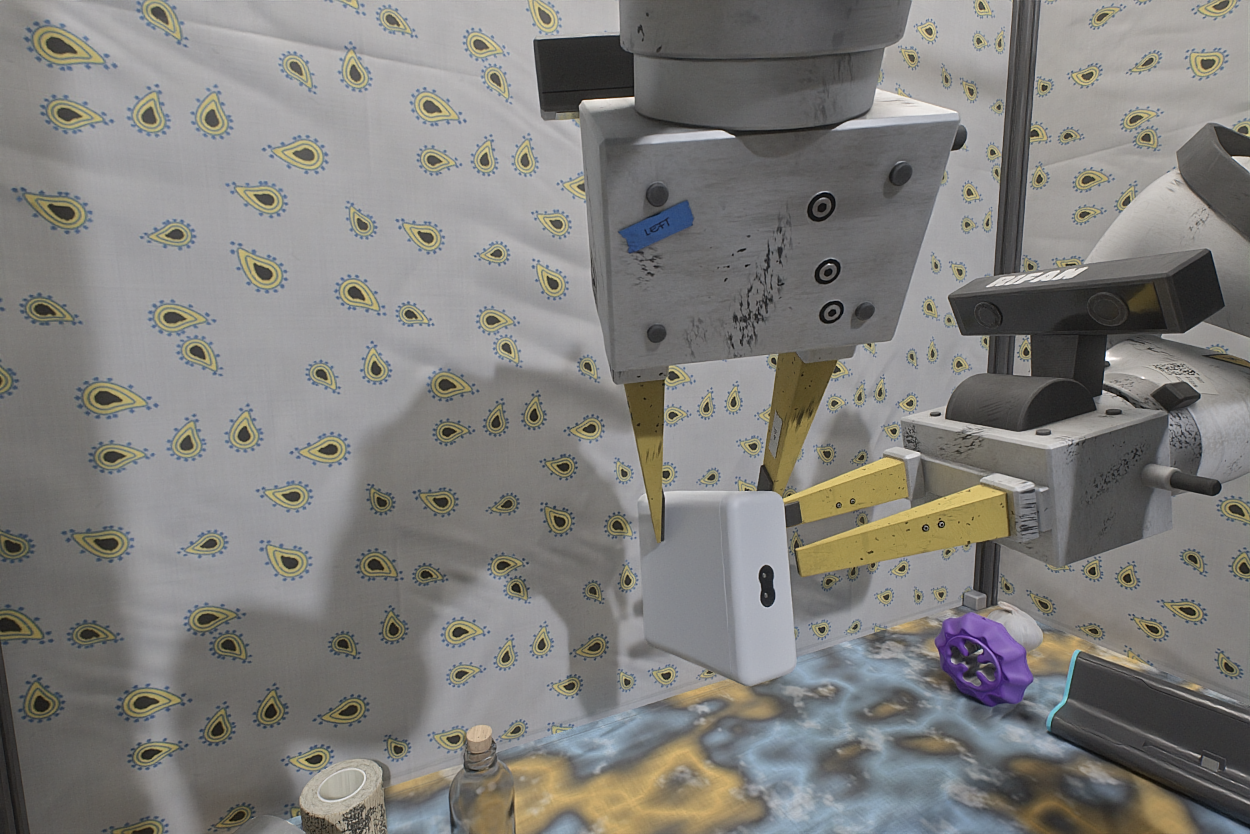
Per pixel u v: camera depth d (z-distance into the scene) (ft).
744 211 0.518
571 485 1.549
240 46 1.141
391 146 1.274
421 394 1.357
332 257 1.248
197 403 1.172
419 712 1.436
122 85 1.072
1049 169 2.079
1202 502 1.760
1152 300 0.834
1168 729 1.457
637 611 1.683
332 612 1.324
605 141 0.467
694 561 0.862
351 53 1.223
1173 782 1.364
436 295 1.348
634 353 0.594
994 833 1.266
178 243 1.131
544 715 1.588
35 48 1.018
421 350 1.347
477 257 1.379
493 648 1.503
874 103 0.543
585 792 1.395
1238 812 1.277
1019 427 0.932
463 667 1.473
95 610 1.137
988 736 1.575
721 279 0.556
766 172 0.499
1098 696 1.576
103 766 1.170
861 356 1.965
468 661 1.477
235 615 1.241
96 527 1.124
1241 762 1.352
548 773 1.459
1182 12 1.732
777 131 0.481
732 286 0.563
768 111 0.459
